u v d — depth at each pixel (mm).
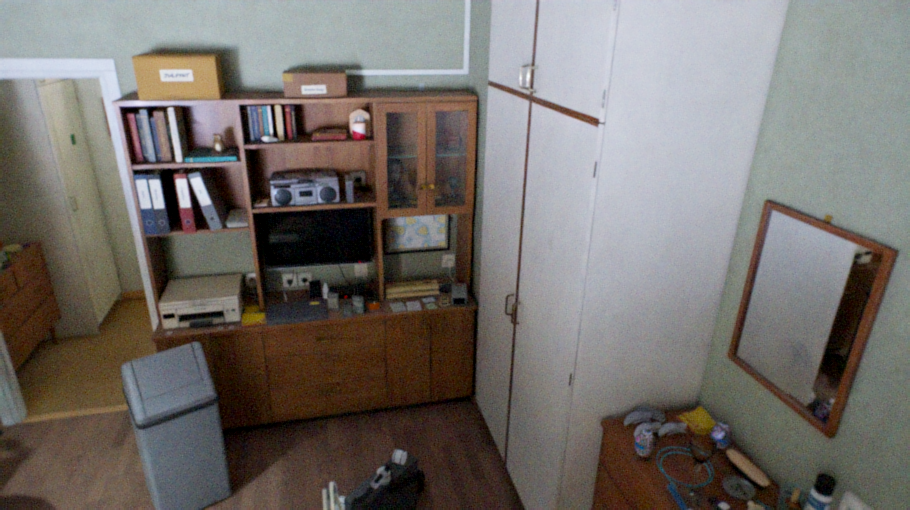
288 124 3045
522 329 2667
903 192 1500
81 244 4236
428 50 3217
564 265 2153
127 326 4595
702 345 2277
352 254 3444
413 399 3598
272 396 3360
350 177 3244
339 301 3335
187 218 2958
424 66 3245
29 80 3735
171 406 2635
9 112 3778
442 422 3559
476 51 3118
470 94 3156
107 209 4712
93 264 4429
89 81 4338
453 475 3151
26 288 3855
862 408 1662
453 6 3159
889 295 1557
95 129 4470
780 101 1863
